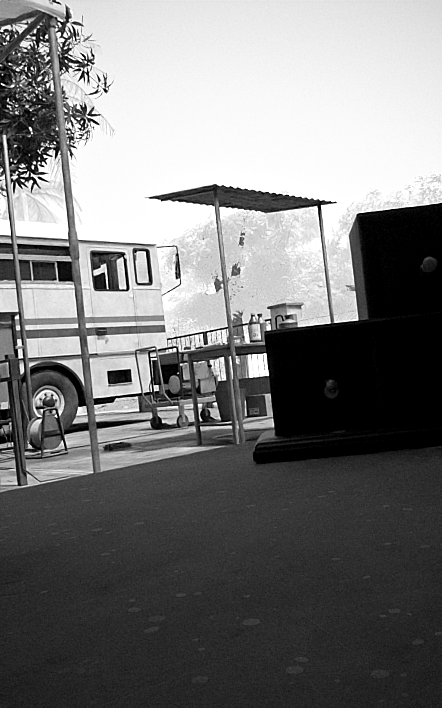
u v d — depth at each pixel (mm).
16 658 211
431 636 192
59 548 356
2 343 6625
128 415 12871
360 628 204
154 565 301
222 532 351
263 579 263
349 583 247
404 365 669
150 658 199
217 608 236
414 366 668
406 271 615
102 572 299
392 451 587
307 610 224
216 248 18460
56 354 8820
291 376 621
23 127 13626
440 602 218
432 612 210
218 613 231
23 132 13307
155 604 248
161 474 605
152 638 215
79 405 10020
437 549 277
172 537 352
